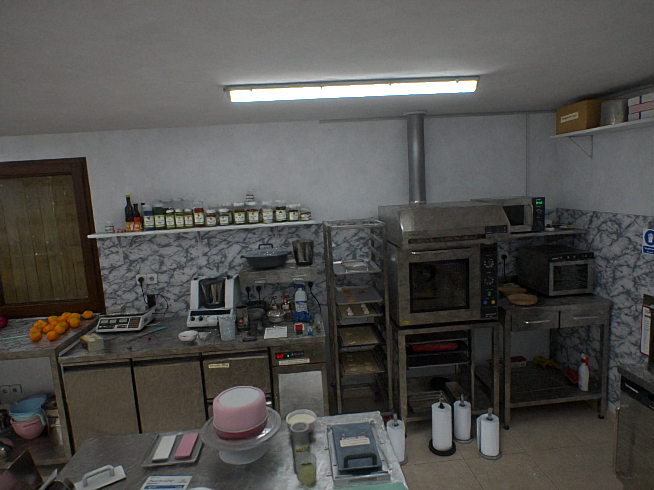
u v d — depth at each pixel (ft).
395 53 5.489
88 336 9.371
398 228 9.064
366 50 5.292
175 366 9.083
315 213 11.259
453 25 4.573
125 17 3.858
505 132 11.378
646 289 8.857
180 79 6.141
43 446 9.551
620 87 8.681
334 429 5.085
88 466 4.856
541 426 10.109
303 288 11.496
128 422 9.165
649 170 8.584
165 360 9.126
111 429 9.156
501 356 12.237
